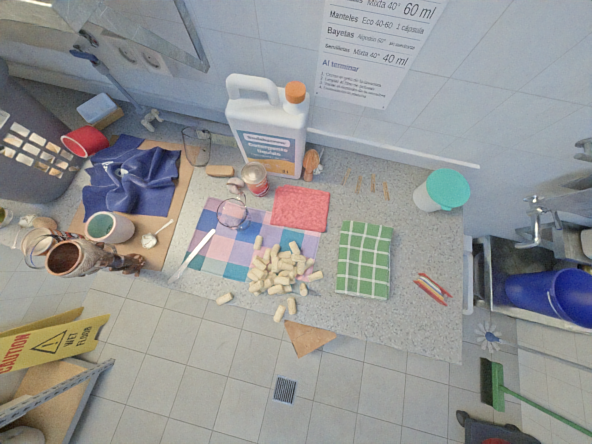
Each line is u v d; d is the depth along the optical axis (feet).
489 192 2.541
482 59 1.249
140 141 2.283
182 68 1.863
